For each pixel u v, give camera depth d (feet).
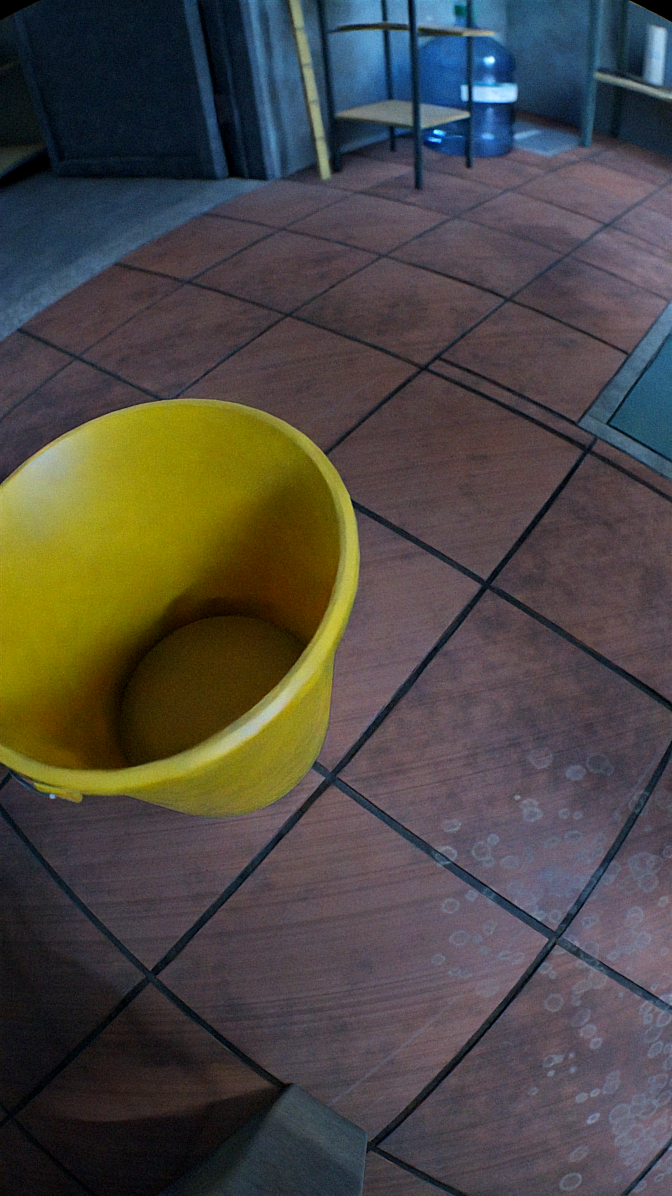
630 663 1.875
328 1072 1.369
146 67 3.230
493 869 1.621
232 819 1.749
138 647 1.962
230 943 1.571
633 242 3.269
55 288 3.403
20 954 1.555
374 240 3.269
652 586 2.003
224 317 2.936
